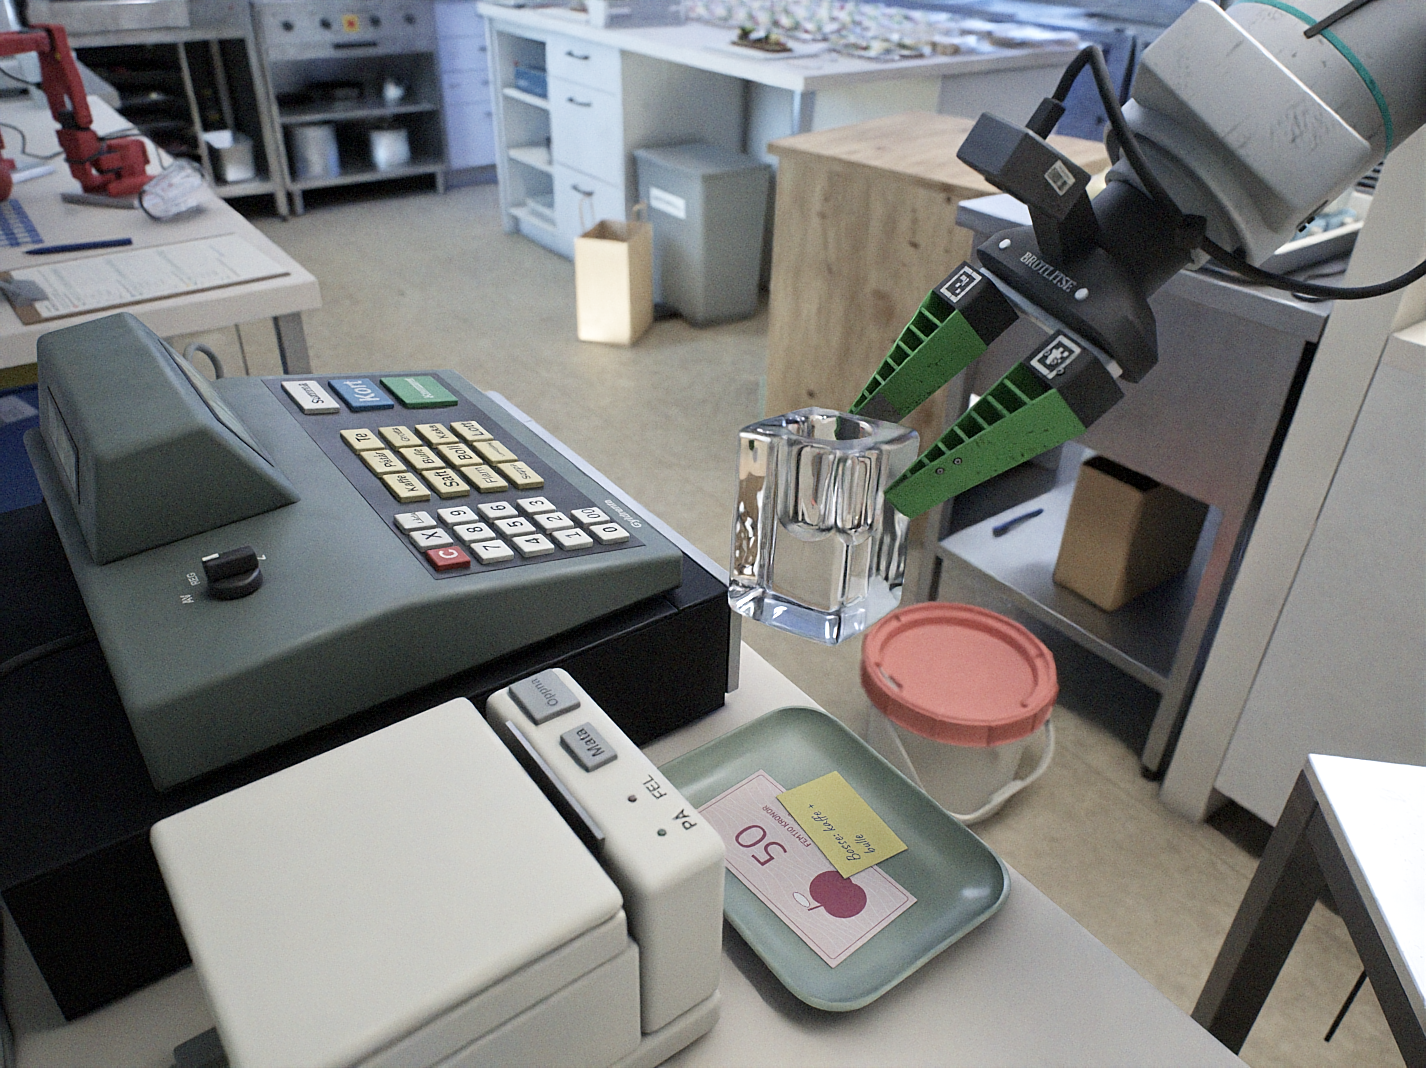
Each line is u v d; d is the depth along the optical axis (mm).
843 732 664
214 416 578
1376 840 784
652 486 2758
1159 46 434
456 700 498
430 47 4789
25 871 455
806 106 2888
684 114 3738
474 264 4263
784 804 623
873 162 2266
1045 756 1827
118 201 1667
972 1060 496
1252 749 1665
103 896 479
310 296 1410
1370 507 1403
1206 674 1692
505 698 506
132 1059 487
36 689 554
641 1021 463
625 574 600
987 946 549
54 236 1537
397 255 4339
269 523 578
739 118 3885
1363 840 784
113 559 548
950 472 490
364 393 744
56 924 471
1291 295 1437
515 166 4480
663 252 3721
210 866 413
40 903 461
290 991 368
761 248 4057
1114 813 1824
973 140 465
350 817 435
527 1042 410
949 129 2582
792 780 642
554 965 398
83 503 561
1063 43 3409
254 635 497
